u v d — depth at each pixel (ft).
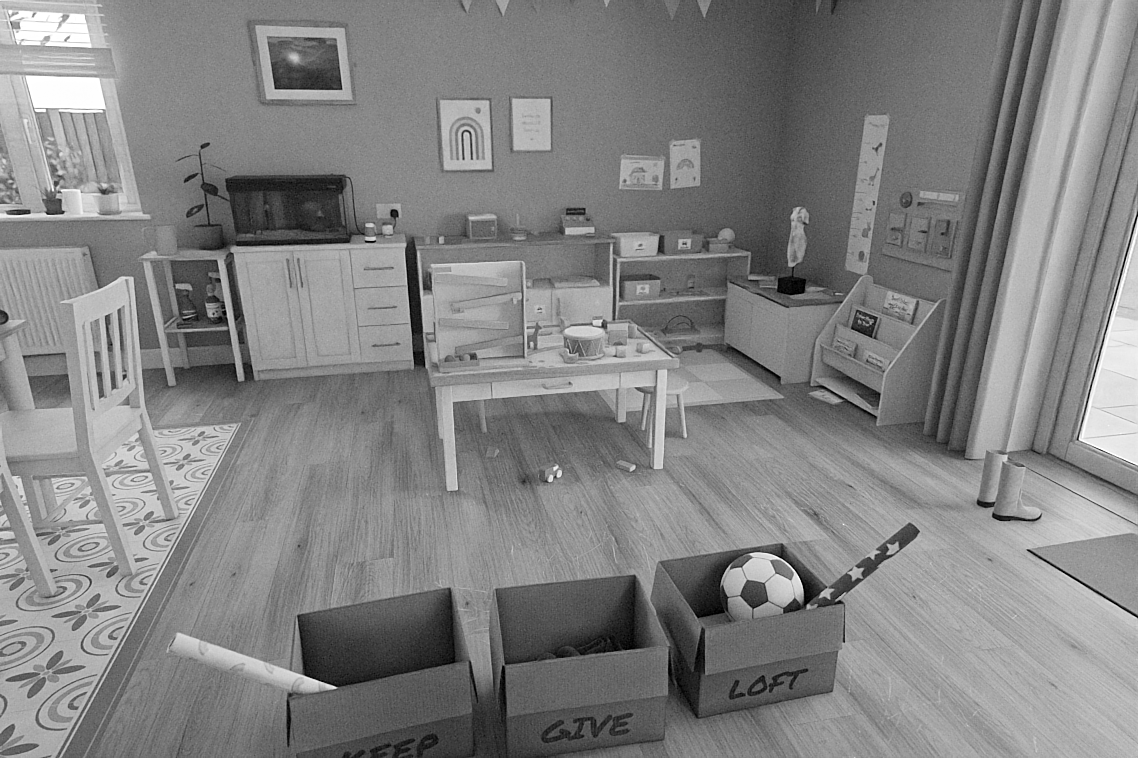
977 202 10.168
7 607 7.507
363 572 7.980
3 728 6.020
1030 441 10.868
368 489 9.815
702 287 16.794
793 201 15.748
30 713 6.161
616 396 11.900
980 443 10.439
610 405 12.722
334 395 13.309
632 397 13.040
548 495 9.612
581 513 9.157
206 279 14.584
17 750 5.808
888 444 11.112
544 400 12.992
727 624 5.731
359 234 14.917
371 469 10.392
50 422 8.195
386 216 14.886
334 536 8.691
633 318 16.713
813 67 14.682
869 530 8.755
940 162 11.493
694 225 16.398
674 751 5.684
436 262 15.334
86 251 13.774
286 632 7.053
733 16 15.114
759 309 14.330
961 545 8.450
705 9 14.901
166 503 9.038
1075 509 9.245
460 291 9.385
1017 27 9.446
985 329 10.171
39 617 7.343
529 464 10.507
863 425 11.820
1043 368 10.474
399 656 6.279
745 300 14.891
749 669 5.945
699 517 9.050
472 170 14.913
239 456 10.849
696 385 13.627
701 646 5.754
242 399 13.143
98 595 7.661
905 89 12.151
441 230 15.239
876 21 12.752
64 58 12.748
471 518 9.059
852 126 13.579
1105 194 9.542
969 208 10.193
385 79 14.100
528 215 15.525
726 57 15.350
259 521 9.045
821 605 5.974
